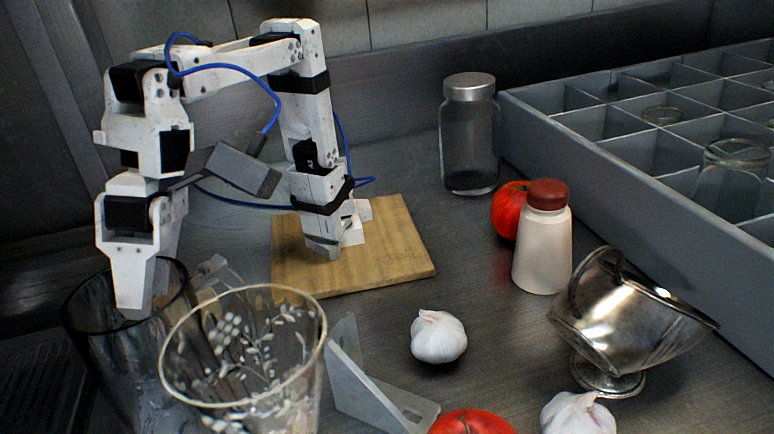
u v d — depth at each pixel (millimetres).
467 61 867
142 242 353
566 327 380
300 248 613
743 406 392
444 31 854
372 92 845
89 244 696
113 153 703
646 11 920
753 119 644
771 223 443
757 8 872
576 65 931
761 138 588
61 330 732
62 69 638
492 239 610
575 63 929
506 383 432
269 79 494
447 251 598
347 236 600
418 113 887
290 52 438
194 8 733
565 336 409
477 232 625
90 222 739
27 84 635
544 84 759
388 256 582
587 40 914
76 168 698
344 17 798
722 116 627
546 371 439
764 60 856
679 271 481
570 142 603
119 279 352
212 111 787
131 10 712
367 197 725
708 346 444
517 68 900
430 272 556
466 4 843
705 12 957
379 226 637
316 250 600
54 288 735
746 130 603
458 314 508
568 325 372
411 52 832
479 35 852
